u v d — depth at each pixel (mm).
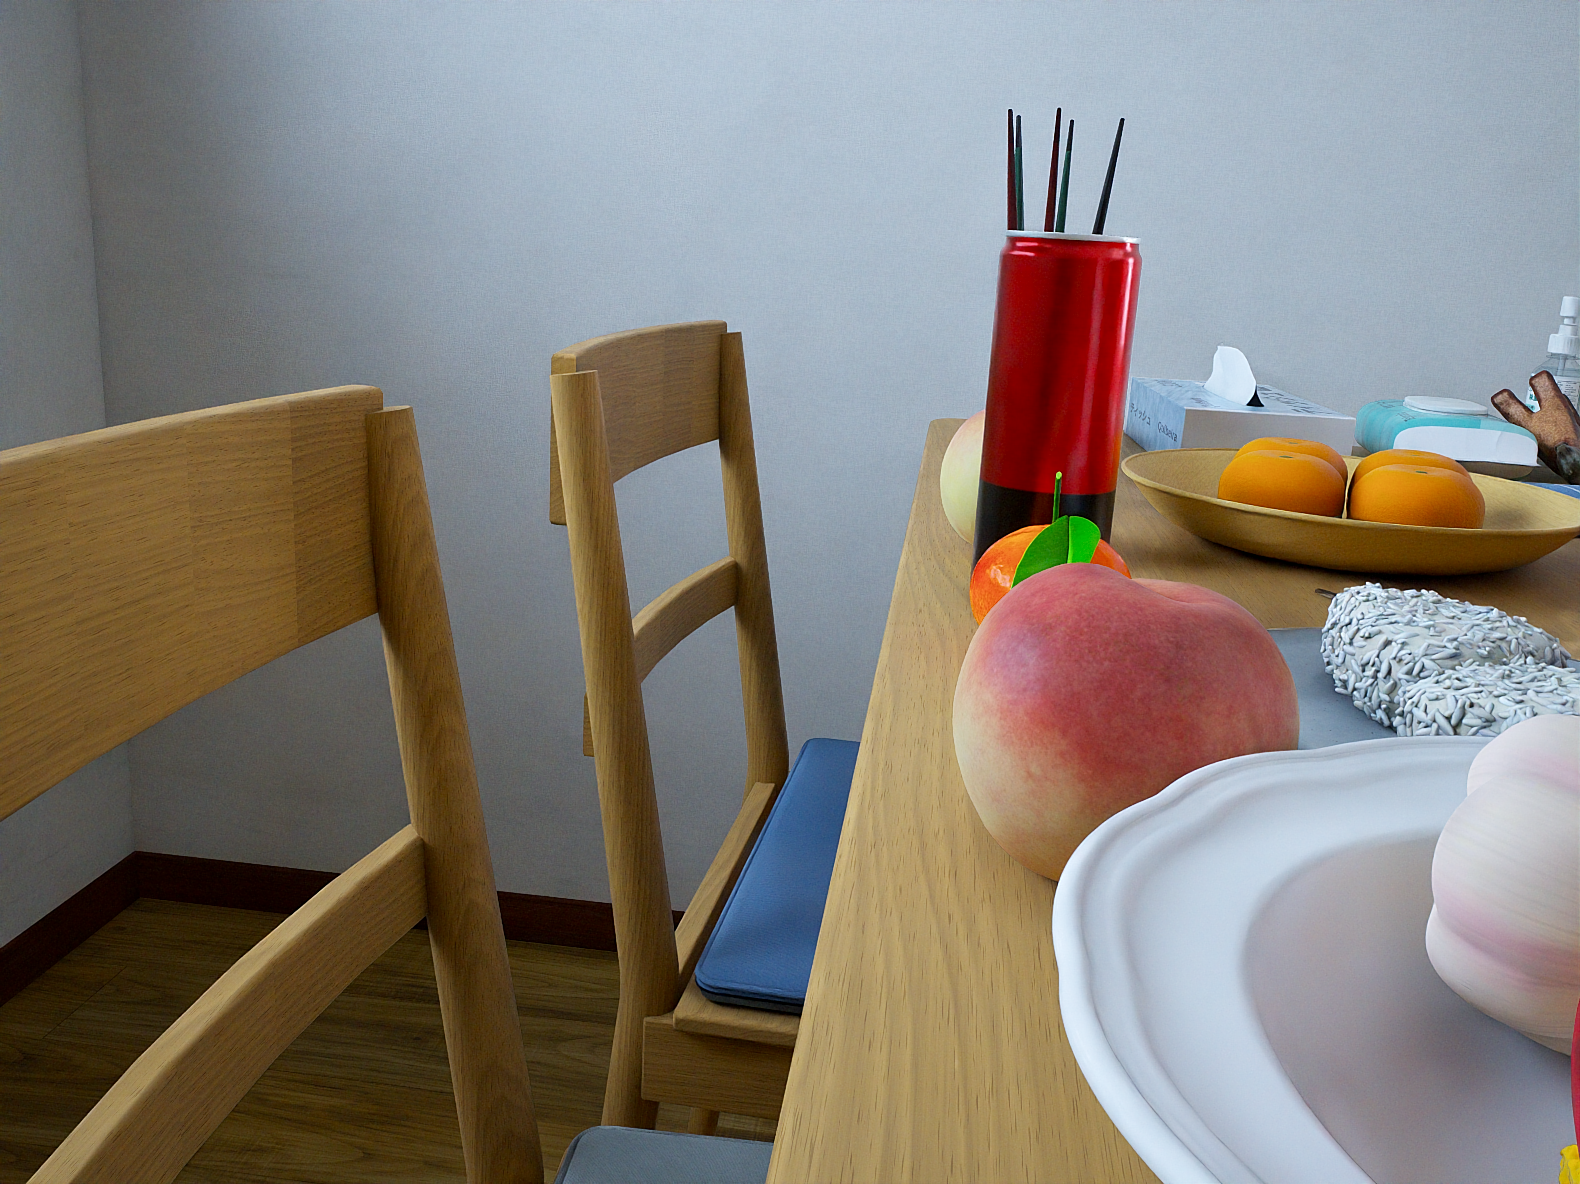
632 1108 827
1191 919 229
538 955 1646
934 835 356
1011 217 874
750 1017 789
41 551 375
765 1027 783
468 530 1565
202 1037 443
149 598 429
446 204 1479
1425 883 269
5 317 1407
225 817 1695
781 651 1553
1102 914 221
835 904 318
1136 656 298
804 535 1517
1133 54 1358
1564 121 1325
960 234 1420
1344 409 1414
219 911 1706
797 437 1492
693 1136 654
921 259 1431
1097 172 1389
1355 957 251
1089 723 296
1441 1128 228
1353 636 441
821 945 300
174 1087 427
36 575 373
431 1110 1350
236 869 1705
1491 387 1391
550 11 1418
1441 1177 216
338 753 1654
